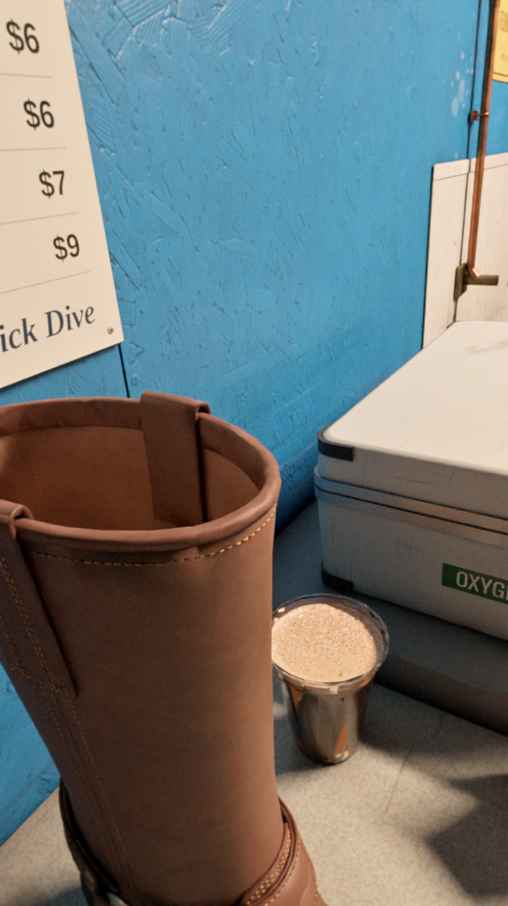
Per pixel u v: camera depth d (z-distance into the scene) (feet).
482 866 1.322
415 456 1.643
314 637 1.516
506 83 3.865
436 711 1.694
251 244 1.848
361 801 1.477
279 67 1.789
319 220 2.174
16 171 1.128
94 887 0.926
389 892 1.291
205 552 0.552
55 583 0.583
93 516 0.950
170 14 1.395
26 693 0.766
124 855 0.863
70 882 1.365
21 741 1.455
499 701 1.604
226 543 0.557
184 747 0.689
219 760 0.713
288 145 1.911
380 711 1.710
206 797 0.741
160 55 1.394
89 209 1.286
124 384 1.508
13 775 1.455
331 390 2.549
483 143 3.398
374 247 2.630
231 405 1.932
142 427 0.838
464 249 3.772
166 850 0.803
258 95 1.731
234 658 0.644
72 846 0.981
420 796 1.476
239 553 0.577
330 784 1.524
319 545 2.270
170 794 0.734
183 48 1.450
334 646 1.483
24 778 1.488
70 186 1.234
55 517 0.956
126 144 1.362
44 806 1.537
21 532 0.554
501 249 4.618
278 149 1.869
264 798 0.817
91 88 1.255
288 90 1.852
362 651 1.459
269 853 0.861
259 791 0.796
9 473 0.914
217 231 1.697
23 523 0.558
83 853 0.961
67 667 0.646
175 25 1.415
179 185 1.532
